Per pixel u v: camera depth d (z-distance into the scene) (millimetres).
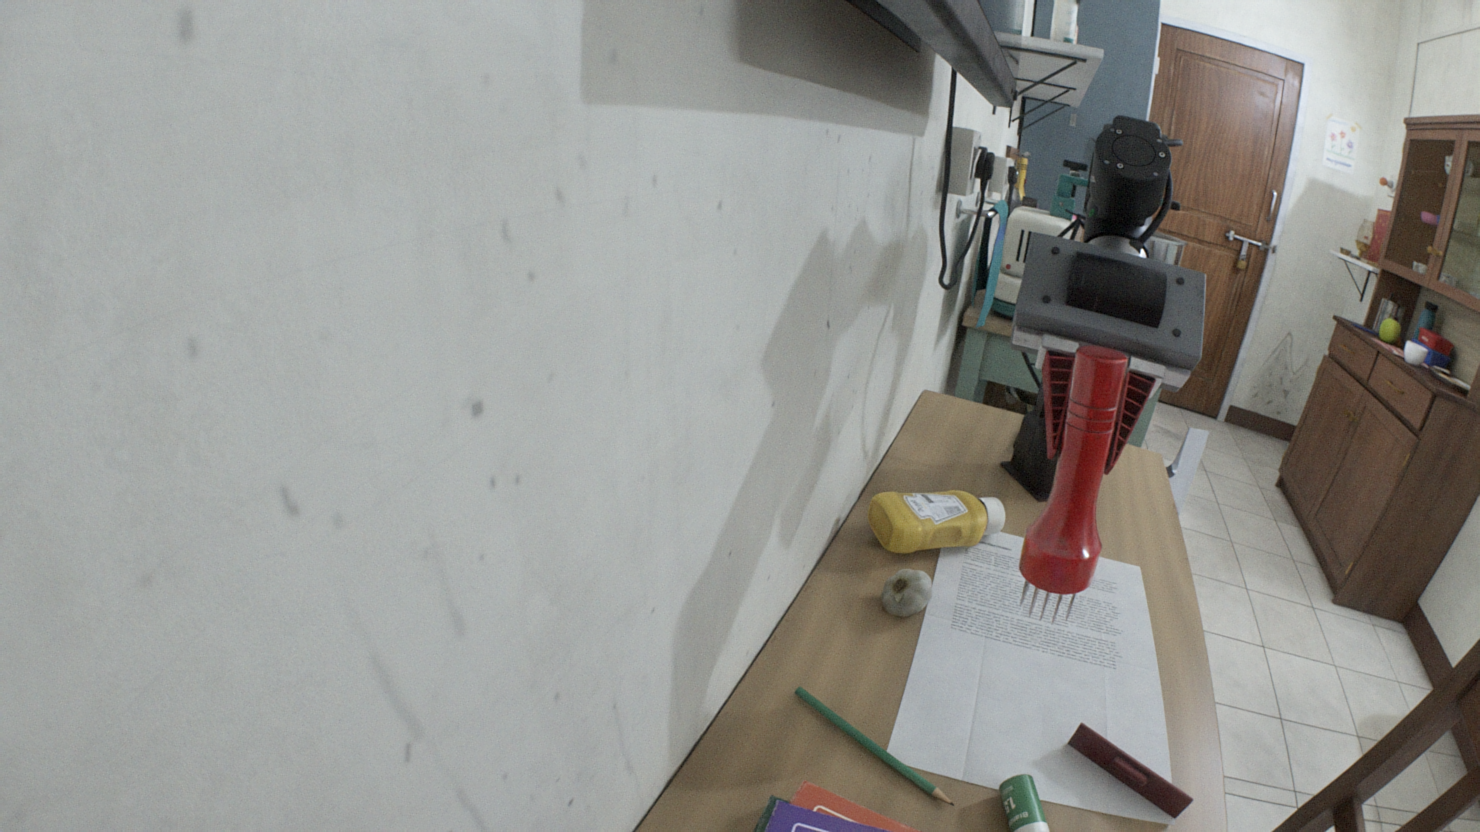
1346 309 2317
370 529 137
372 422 132
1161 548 647
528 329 174
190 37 65
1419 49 1454
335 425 122
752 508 395
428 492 154
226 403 95
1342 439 1734
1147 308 364
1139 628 528
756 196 284
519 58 137
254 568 107
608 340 212
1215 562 1797
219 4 67
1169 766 385
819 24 291
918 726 436
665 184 216
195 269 82
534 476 194
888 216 523
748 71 243
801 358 406
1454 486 1209
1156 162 353
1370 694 1193
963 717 443
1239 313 2675
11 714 53
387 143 113
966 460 811
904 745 420
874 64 388
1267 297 2555
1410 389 1317
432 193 129
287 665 118
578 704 254
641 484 260
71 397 64
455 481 162
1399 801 864
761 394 358
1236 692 1286
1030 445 757
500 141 142
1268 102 2168
